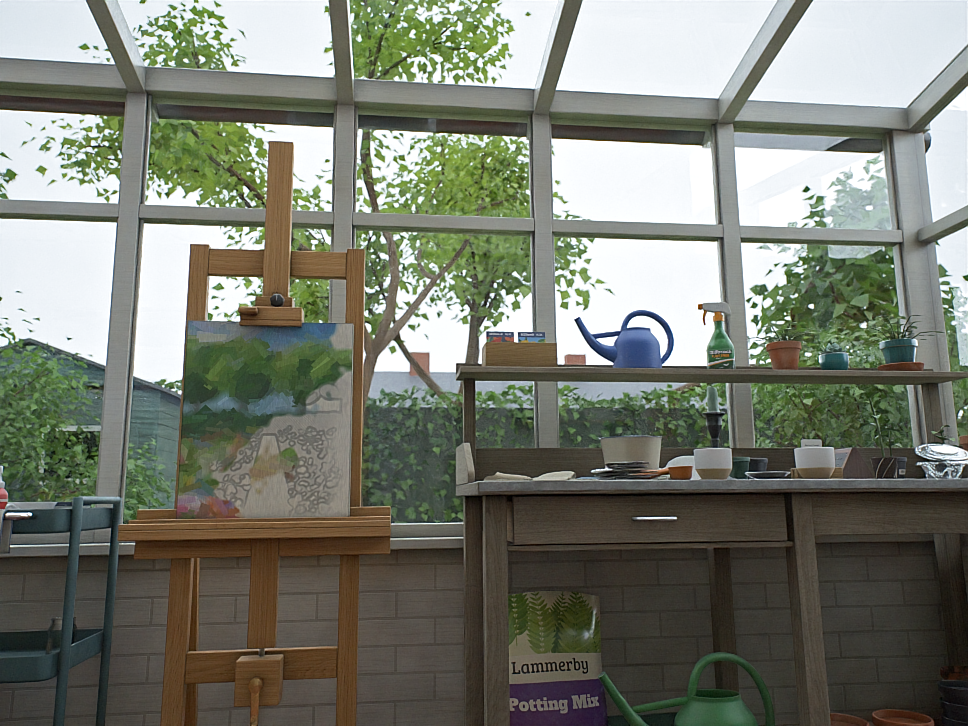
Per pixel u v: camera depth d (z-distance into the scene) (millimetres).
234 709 2170
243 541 1890
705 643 2360
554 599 2084
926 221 2728
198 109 2599
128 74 2387
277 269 2017
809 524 1852
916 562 2485
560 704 1958
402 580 2284
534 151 2596
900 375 2363
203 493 1860
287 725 2180
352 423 2003
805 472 1884
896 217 2737
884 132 2796
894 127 2766
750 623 2387
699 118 2679
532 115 2621
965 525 1910
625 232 2589
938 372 2380
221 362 1919
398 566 2290
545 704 1953
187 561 1897
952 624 2356
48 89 2455
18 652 2015
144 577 2202
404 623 2264
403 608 2271
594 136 2779
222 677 1863
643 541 1801
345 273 2072
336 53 2327
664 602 2366
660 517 1778
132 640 2170
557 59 2378
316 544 1909
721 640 2252
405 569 2291
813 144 2872
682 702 1828
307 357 1947
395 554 2295
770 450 2426
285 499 1880
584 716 1971
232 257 2042
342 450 1917
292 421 1915
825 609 2423
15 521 1740
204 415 1892
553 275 2547
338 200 2484
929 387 2490
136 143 2437
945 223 2581
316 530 1795
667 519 1778
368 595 2266
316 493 1892
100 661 2151
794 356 2362
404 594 2278
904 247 2703
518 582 2324
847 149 2901
